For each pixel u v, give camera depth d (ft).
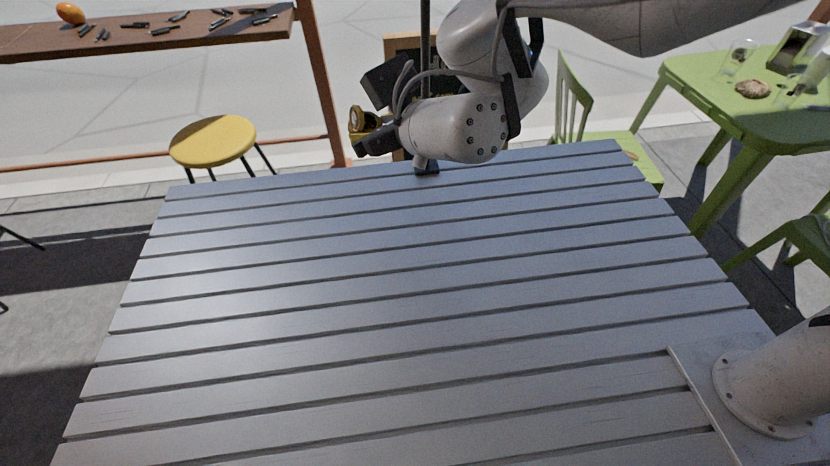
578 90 4.258
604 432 1.734
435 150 1.393
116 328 2.165
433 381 1.910
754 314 2.091
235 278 2.366
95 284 6.035
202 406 1.868
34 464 4.392
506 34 1.082
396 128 1.645
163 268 2.436
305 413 1.831
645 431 1.731
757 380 1.630
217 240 2.577
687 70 5.226
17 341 5.426
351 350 2.032
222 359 2.023
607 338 2.028
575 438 1.722
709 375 1.848
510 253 2.422
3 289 6.030
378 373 1.946
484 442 1.723
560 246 2.446
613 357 1.963
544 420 1.775
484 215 2.650
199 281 2.360
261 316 2.188
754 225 6.380
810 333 1.414
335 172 3.006
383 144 1.702
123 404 1.887
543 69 1.327
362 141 1.757
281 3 5.242
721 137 6.929
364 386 1.905
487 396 1.854
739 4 0.802
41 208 7.240
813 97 4.684
